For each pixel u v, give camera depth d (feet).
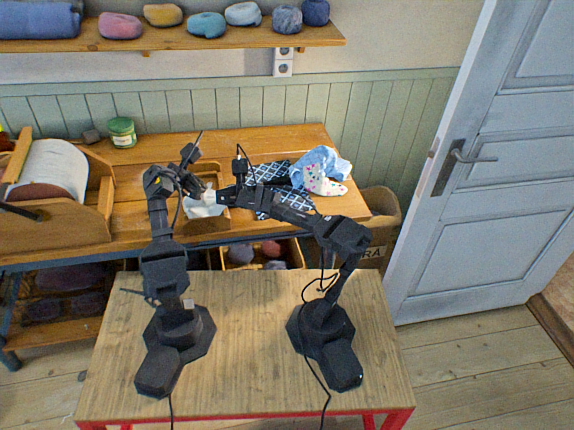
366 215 4.671
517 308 6.936
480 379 5.992
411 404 3.790
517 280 6.375
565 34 3.552
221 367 3.922
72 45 3.942
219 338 4.136
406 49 5.604
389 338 4.260
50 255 4.017
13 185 3.640
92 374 3.801
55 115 5.148
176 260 2.990
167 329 3.875
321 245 3.270
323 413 3.668
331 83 5.696
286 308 4.438
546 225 5.508
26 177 3.642
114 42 4.040
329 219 3.381
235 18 4.443
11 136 5.207
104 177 4.544
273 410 3.671
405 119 6.406
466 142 4.129
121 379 3.783
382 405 3.765
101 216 3.912
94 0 4.410
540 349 6.410
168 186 3.413
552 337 6.560
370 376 3.954
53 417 5.265
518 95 3.870
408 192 7.560
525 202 5.031
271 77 5.407
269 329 4.244
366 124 6.303
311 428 5.358
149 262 2.949
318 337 3.998
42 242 3.950
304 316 4.070
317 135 5.790
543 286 7.064
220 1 4.684
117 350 3.980
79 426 3.611
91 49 3.996
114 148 5.264
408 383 3.930
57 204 3.697
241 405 3.684
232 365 3.943
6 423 5.186
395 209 6.354
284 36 4.441
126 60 4.890
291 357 4.040
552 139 4.404
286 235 5.017
